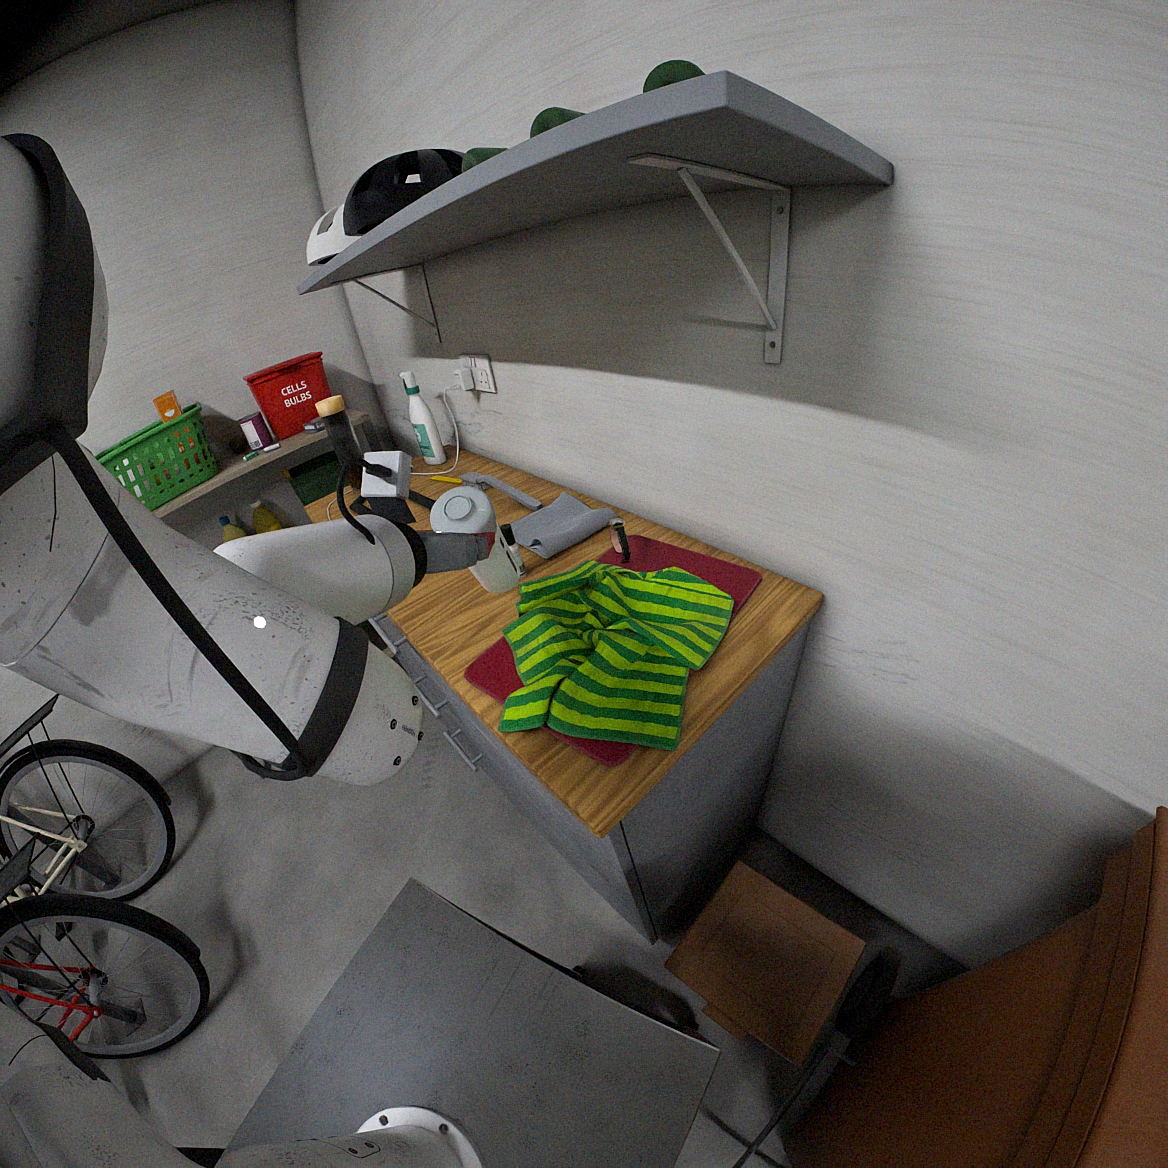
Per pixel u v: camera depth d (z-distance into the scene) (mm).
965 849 716
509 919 1088
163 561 124
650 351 612
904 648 600
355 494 1032
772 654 570
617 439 768
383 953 344
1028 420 353
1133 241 205
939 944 941
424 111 561
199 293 883
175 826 1213
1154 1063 149
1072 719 466
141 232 640
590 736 470
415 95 544
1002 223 270
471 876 1174
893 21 196
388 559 281
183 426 850
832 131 220
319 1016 293
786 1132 699
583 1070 282
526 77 424
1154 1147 105
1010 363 337
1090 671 424
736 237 434
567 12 325
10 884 363
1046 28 128
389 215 452
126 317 740
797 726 870
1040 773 534
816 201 359
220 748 1490
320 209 1017
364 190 443
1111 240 217
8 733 760
